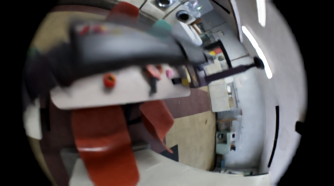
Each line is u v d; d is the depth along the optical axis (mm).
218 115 4038
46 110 262
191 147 1962
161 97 593
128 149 509
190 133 2033
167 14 1606
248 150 2235
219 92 3416
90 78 97
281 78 626
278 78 774
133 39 118
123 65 121
